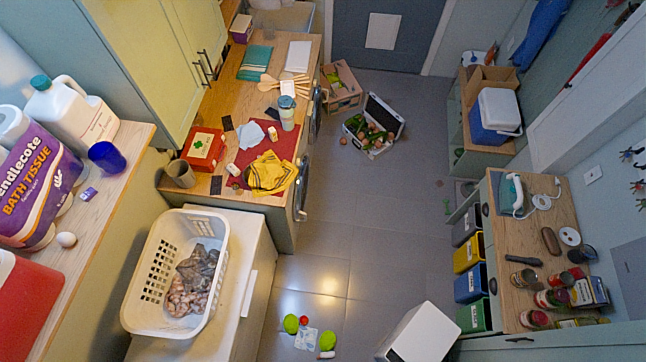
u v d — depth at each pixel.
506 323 1.610
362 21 3.204
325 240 2.742
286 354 2.343
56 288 0.936
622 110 1.532
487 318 2.354
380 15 3.091
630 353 0.958
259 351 2.352
